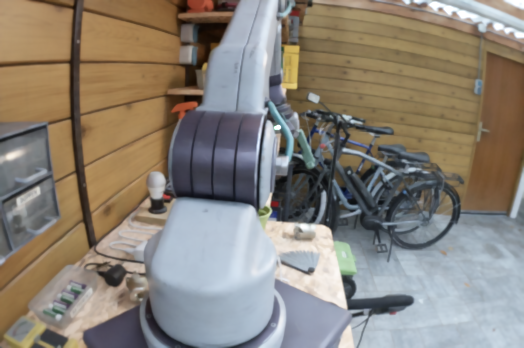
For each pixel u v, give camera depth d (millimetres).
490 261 2245
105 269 620
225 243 192
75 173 640
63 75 544
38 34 435
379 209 2459
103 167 764
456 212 2316
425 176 2175
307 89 3013
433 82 2840
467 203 3239
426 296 1894
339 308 273
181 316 182
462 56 2704
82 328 437
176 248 188
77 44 556
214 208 214
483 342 1362
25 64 429
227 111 242
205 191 219
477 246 2527
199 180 215
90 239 692
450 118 2931
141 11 839
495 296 1768
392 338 1539
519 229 2810
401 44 2764
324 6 2734
